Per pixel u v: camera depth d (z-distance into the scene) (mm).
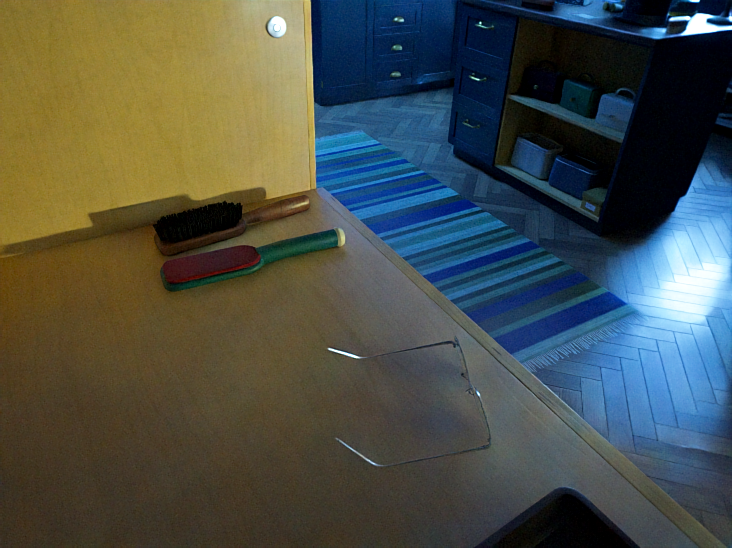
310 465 473
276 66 784
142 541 414
